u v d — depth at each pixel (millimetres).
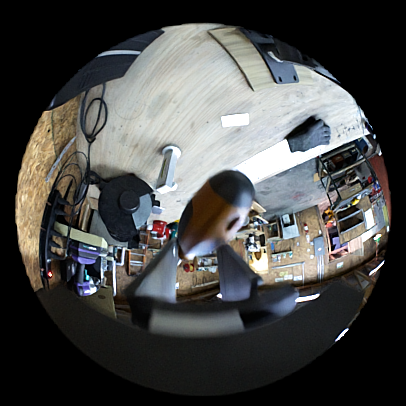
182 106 216
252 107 208
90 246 290
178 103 206
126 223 361
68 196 285
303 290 2227
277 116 214
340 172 702
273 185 1963
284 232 3072
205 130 291
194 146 348
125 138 277
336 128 137
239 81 143
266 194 2284
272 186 1996
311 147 251
